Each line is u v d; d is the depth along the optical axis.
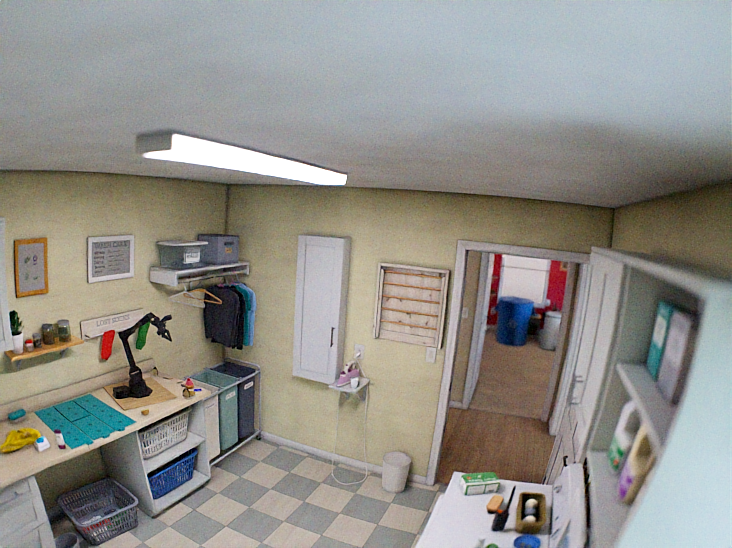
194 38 0.448
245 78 0.633
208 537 2.363
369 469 3.493
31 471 1.407
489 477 1.902
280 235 3.588
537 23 0.350
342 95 0.726
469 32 0.408
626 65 0.382
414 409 3.291
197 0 0.340
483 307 4.883
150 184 2.899
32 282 2.008
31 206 1.944
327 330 3.365
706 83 0.338
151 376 2.959
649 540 0.527
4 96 0.522
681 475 0.503
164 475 2.664
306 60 0.547
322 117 0.917
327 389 3.573
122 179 2.641
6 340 1.586
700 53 0.285
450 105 0.732
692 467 0.495
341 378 3.218
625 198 1.844
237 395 3.564
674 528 0.509
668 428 0.643
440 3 0.348
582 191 1.875
